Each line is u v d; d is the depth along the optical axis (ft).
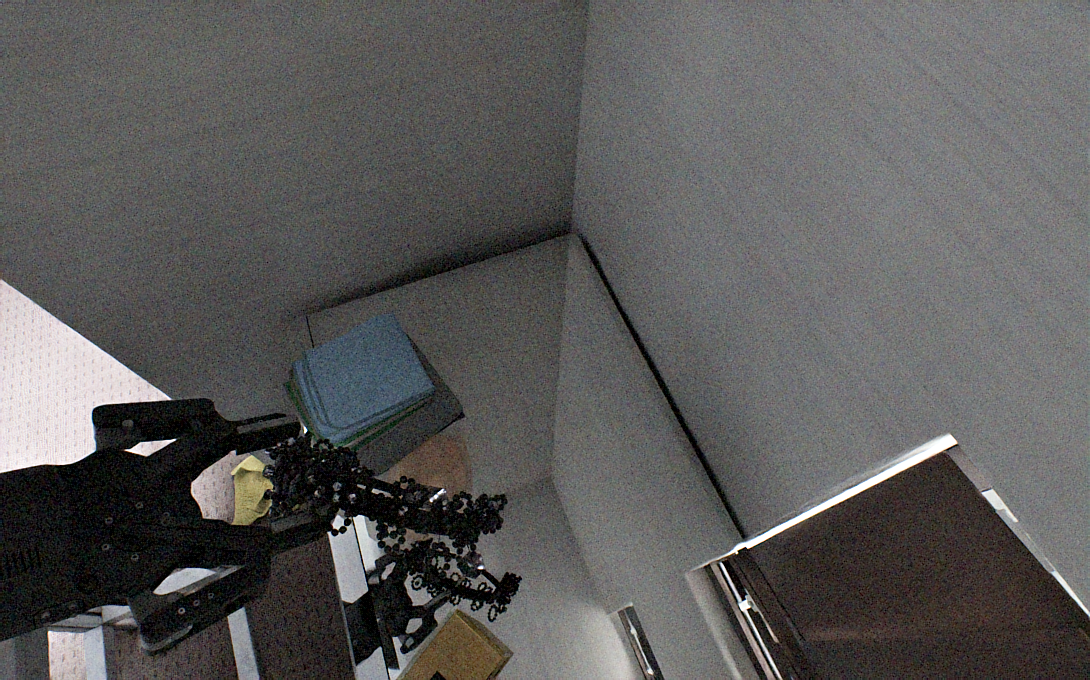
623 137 1.822
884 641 1.643
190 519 0.950
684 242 1.665
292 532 1.042
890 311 1.021
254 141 1.723
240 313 2.331
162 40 1.409
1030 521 0.892
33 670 2.049
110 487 0.945
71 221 1.722
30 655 2.061
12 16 1.263
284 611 4.233
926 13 0.790
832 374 1.228
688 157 1.494
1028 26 0.681
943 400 0.975
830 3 0.931
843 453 1.281
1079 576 0.845
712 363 1.746
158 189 1.739
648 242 1.901
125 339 2.216
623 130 1.806
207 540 0.940
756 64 1.141
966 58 0.759
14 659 1.986
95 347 5.333
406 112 1.831
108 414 1.020
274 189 1.892
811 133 1.062
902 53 0.842
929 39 0.798
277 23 1.473
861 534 1.592
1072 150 0.680
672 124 1.516
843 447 1.274
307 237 2.120
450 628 1.454
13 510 0.796
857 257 1.054
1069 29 0.645
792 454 1.483
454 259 2.547
